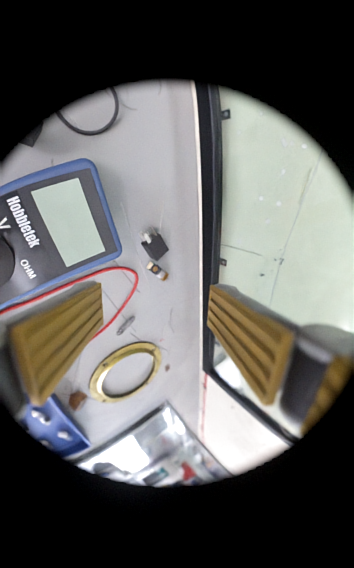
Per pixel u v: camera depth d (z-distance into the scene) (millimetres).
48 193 114
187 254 263
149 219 206
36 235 119
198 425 642
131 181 178
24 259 120
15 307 153
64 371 55
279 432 197
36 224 117
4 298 120
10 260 111
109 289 210
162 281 254
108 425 309
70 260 140
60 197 119
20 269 121
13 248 113
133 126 156
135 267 219
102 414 287
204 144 140
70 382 224
